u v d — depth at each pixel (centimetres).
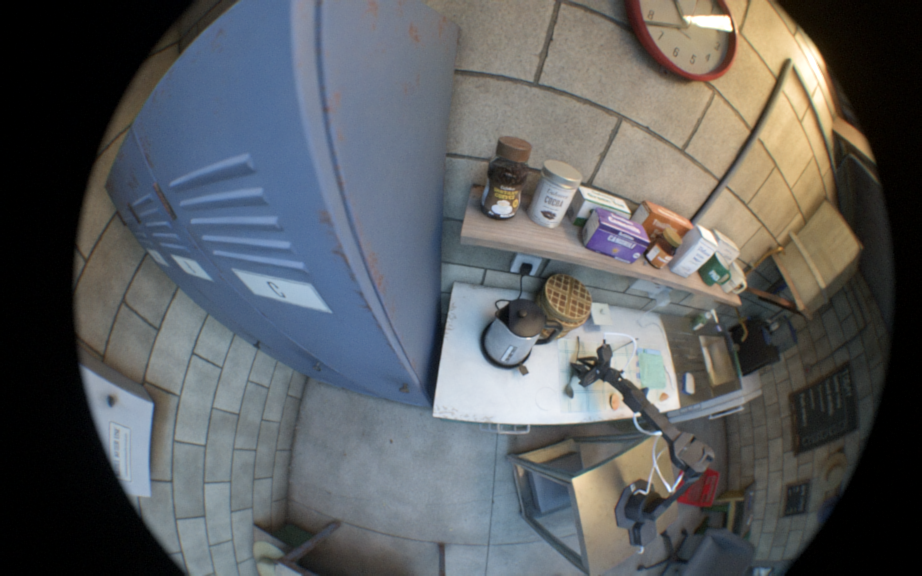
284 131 7.2
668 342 89.9
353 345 35.5
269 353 75.1
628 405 51.3
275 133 7.1
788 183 24.4
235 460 47.6
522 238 45.5
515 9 19.6
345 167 12.1
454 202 59.7
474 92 35.2
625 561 73.7
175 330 30.5
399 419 131.5
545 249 44.8
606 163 45.0
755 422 104.9
